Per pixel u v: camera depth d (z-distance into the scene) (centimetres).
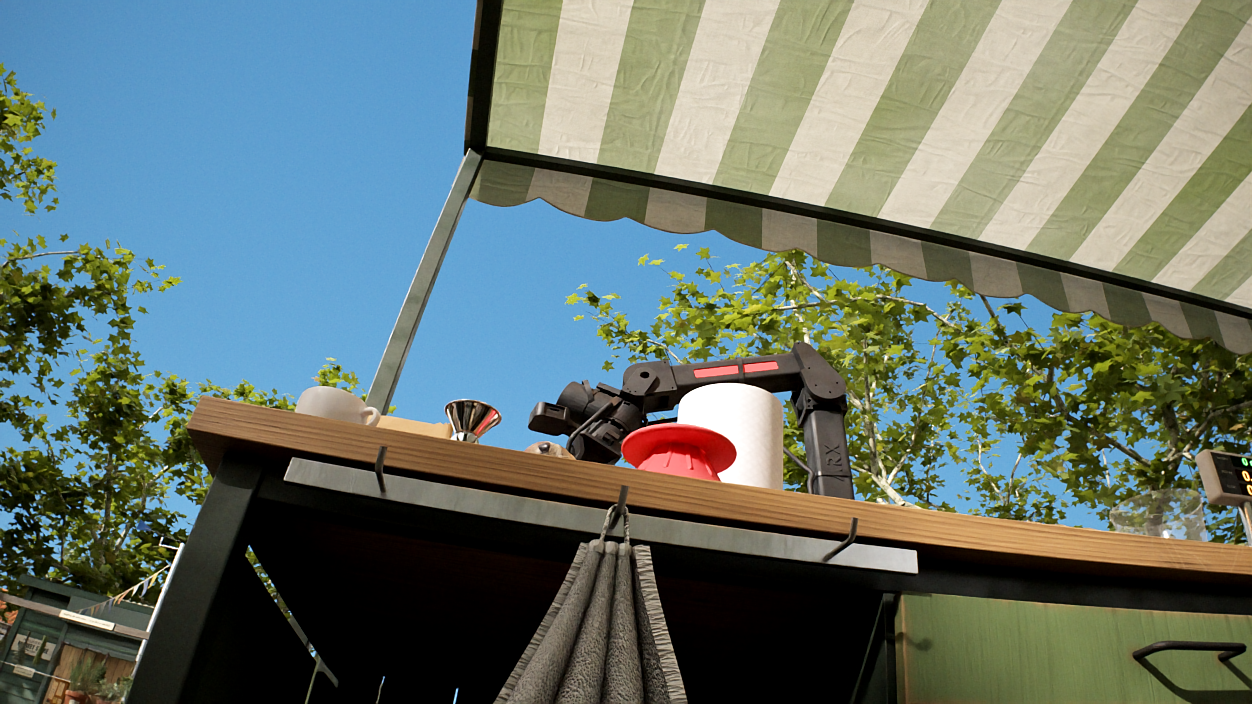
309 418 68.8
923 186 210.6
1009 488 1503.7
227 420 67.2
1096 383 662.3
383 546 83.2
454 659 121.7
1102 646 67.6
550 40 185.6
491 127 208.8
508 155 211.5
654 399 120.4
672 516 70.0
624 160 214.2
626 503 69.0
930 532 71.9
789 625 92.7
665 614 92.5
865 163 206.3
